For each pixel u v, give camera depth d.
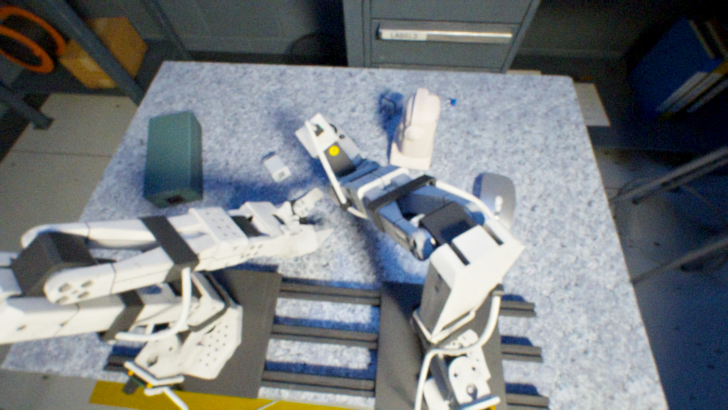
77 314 0.191
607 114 1.336
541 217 0.485
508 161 0.532
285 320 0.426
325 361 0.402
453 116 0.579
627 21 1.377
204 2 1.471
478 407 0.286
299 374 0.378
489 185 0.488
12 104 1.489
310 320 0.425
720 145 1.281
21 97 1.525
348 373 0.395
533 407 0.357
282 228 0.323
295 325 0.422
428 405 0.343
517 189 0.508
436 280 0.181
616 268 0.447
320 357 0.404
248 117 0.590
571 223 0.479
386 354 0.380
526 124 0.567
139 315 0.231
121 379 0.398
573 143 0.546
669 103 1.234
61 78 1.515
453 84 0.616
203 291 0.308
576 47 1.509
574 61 1.485
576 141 0.548
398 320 0.397
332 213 0.496
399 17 0.804
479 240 0.171
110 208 0.509
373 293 0.419
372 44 0.881
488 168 0.527
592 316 0.419
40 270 0.172
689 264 1.200
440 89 0.610
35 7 1.567
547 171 0.522
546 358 0.398
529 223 0.481
